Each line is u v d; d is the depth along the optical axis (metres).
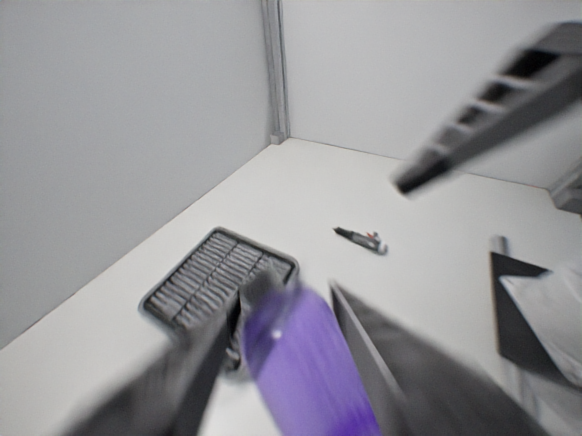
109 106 0.338
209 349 0.080
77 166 0.328
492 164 0.520
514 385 0.241
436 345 0.066
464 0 0.385
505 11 0.370
